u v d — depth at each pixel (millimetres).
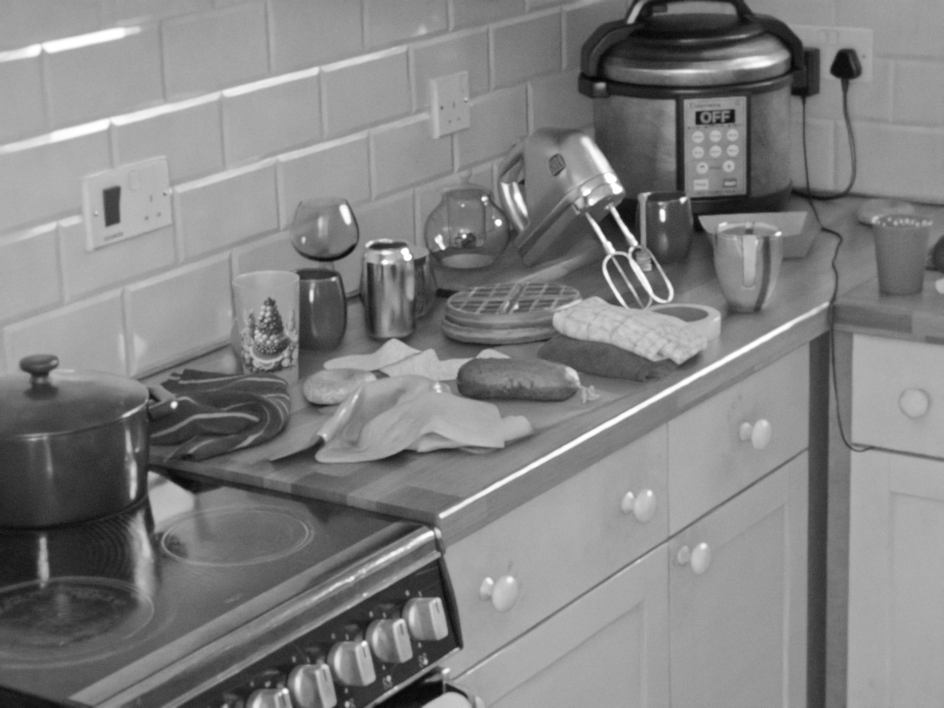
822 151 3564
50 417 2249
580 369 2666
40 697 1885
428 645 2220
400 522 2251
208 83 2760
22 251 2532
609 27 3371
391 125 3092
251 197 2858
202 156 2768
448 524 2255
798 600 3046
